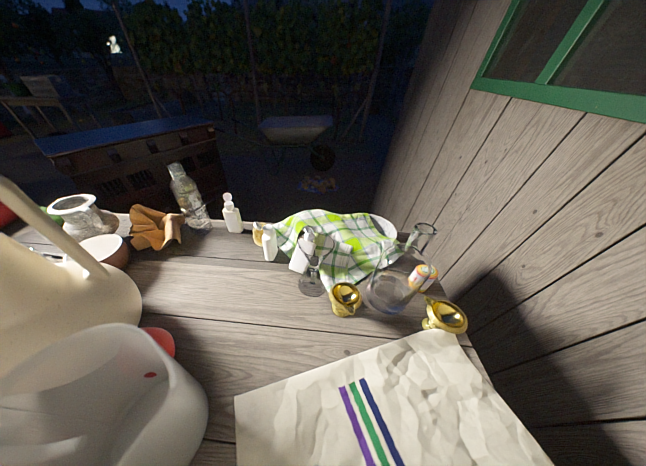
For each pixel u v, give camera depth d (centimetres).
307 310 39.9
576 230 42.4
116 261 43.2
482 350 62.6
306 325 37.6
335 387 30.4
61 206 45.8
